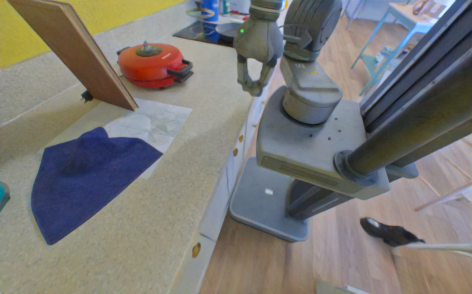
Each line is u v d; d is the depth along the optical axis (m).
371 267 0.969
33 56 0.414
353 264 0.973
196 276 0.640
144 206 0.289
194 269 0.564
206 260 0.788
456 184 1.372
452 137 0.261
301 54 0.434
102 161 0.326
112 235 0.258
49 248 0.243
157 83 0.484
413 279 0.944
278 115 0.412
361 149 0.277
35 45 0.415
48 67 0.436
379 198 1.252
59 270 0.228
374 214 1.171
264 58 0.283
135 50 0.495
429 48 0.291
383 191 0.306
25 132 0.378
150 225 0.270
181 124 0.422
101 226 0.265
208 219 0.530
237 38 0.298
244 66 0.308
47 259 0.235
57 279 0.222
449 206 1.243
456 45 0.244
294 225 0.868
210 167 0.347
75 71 0.385
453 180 1.396
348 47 3.300
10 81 0.381
